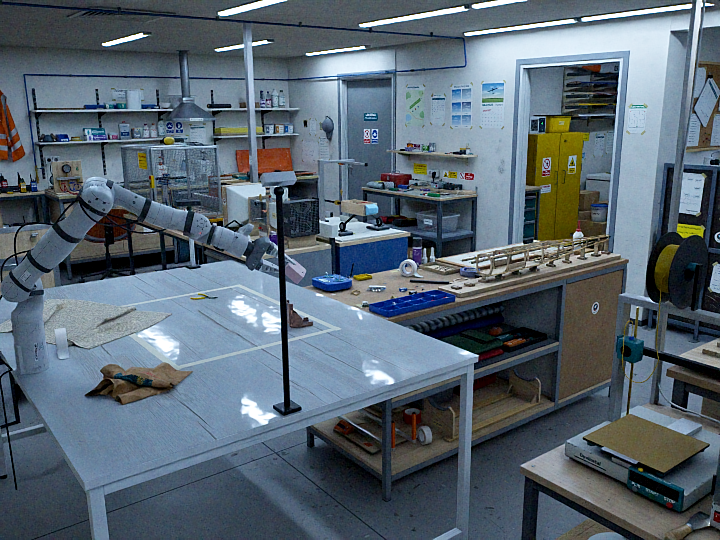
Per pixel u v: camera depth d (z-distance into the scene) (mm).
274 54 8229
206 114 7679
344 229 4875
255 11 4602
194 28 5528
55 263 2049
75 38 6202
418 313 2873
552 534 2743
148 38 6262
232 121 8539
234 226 5031
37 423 3763
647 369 4450
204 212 5996
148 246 7415
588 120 8628
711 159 5415
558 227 7917
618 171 5256
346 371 2146
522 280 3334
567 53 5464
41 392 2008
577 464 1867
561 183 7792
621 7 4579
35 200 7263
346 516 2878
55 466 3306
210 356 2288
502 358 3312
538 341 3524
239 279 3321
